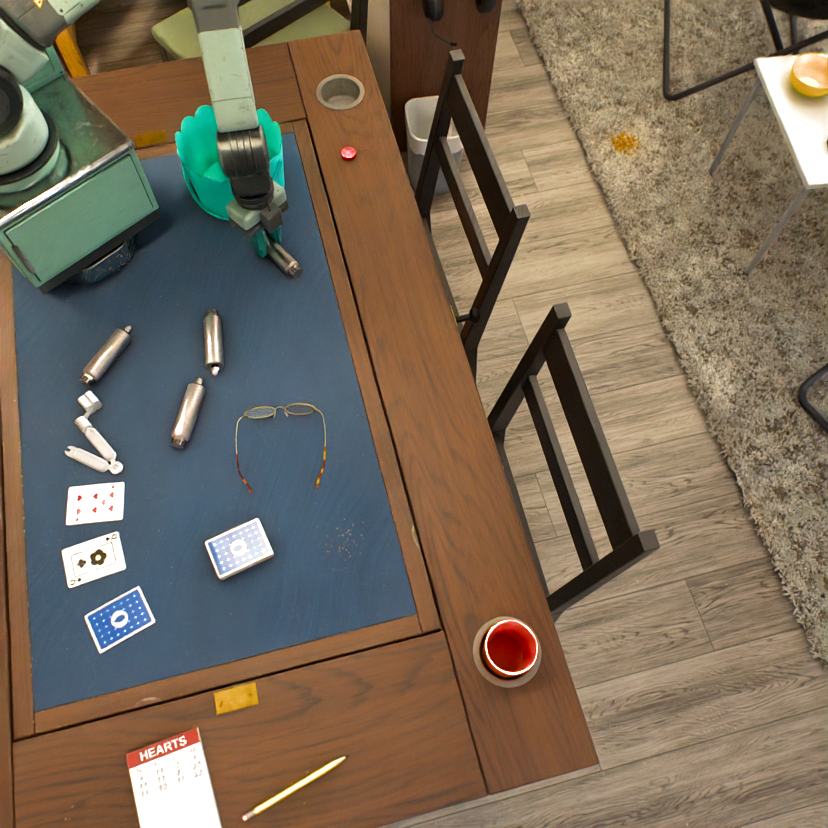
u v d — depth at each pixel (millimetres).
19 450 1232
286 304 1352
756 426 2069
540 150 2500
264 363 1302
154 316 1339
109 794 1027
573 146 2509
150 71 1587
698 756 1747
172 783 1026
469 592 1143
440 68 2225
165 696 1078
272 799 1020
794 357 2170
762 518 1961
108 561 1157
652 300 2261
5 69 1029
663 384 2145
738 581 1915
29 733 1057
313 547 1170
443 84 1520
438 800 1027
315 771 1037
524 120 2555
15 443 1237
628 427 2089
